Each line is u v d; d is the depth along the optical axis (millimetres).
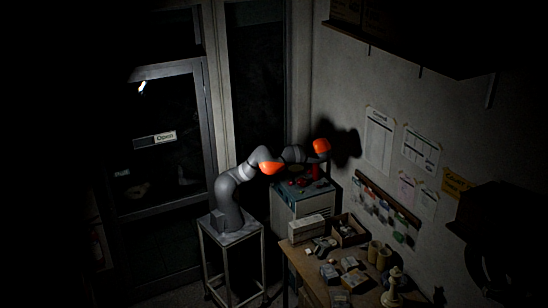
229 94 3395
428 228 2743
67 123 2993
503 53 1994
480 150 2236
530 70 1899
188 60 3146
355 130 3223
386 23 2211
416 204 2790
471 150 2288
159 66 3080
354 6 2449
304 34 3437
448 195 2517
